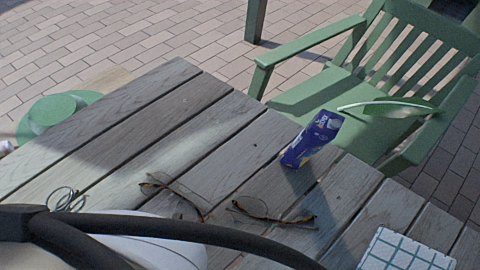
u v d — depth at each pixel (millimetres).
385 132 933
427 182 1273
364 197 472
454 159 1355
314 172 496
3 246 56
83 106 802
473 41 722
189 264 92
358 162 511
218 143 520
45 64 1597
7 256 52
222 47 1741
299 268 77
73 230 59
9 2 2022
